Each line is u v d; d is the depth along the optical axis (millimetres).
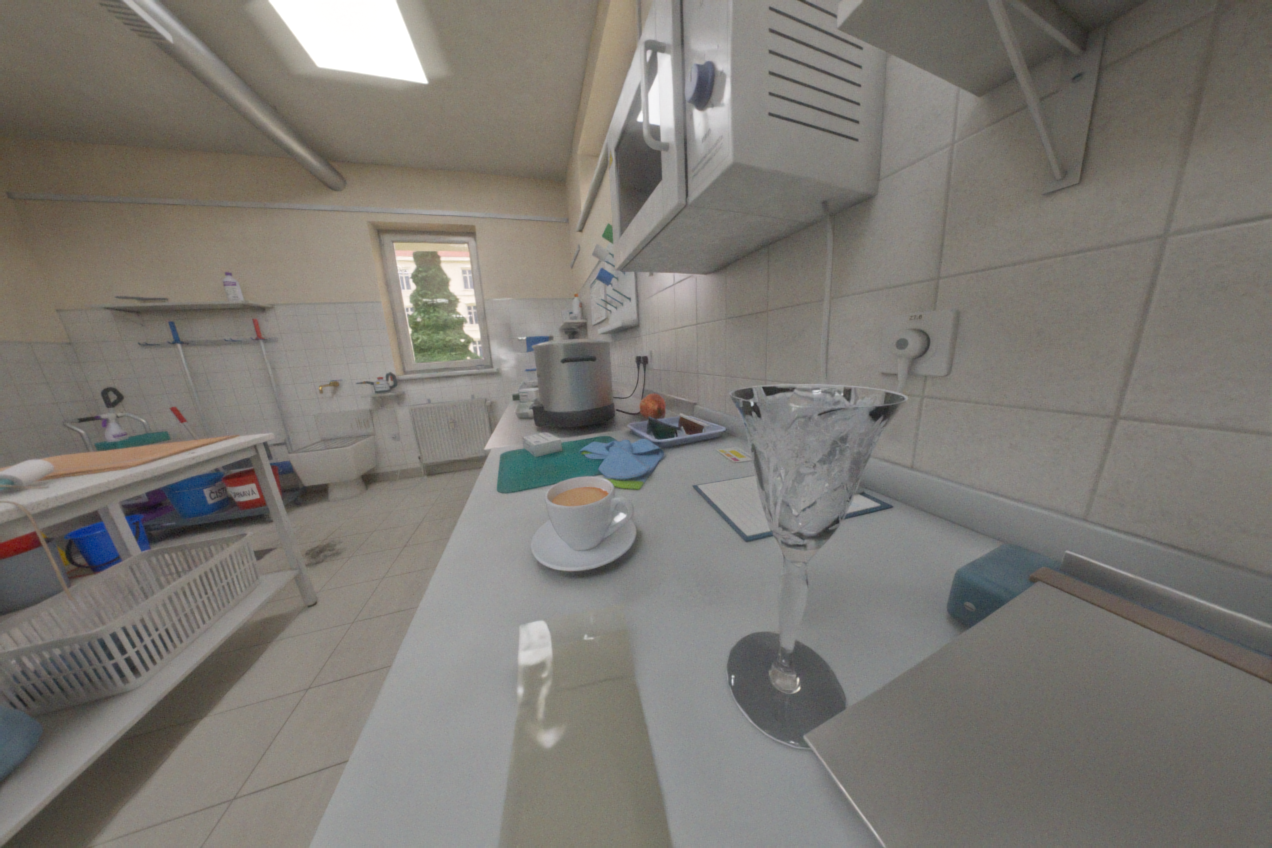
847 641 217
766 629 233
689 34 356
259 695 974
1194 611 152
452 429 2937
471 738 170
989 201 297
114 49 1360
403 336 2891
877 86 361
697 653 217
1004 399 307
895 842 91
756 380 687
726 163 328
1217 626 146
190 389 2311
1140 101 209
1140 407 229
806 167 349
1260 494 187
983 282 311
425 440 2878
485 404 2997
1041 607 169
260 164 2204
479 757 161
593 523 314
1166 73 198
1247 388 187
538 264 3022
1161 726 111
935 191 338
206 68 1323
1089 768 102
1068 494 271
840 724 124
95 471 786
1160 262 212
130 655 789
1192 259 200
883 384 426
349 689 995
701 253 631
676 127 391
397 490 2687
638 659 215
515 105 1977
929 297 359
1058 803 95
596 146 2183
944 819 94
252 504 2146
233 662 1092
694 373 957
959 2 203
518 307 3039
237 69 1537
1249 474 190
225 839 650
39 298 1902
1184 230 201
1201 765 99
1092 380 251
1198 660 132
